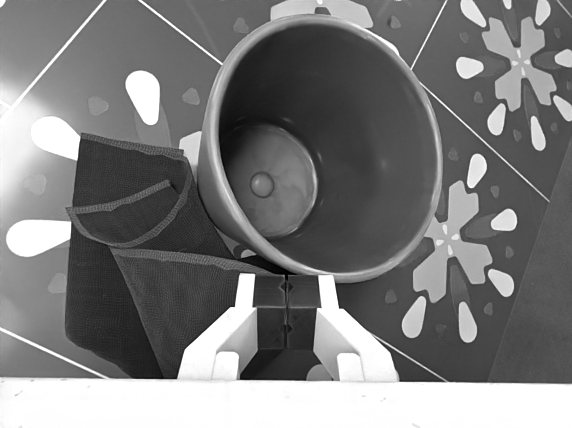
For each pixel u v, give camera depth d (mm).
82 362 206
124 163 219
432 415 82
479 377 310
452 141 320
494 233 330
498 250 330
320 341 122
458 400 85
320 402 84
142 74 230
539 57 372
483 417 82
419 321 292
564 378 1568
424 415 82
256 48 158
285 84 210
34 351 198
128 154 221
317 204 255
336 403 83
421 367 290
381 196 209
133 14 231
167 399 83
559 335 1578
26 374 196
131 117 226
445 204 312
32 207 203
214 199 162
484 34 346
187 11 244
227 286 150
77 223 195
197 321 163
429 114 185
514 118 352
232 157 239
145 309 187
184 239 193
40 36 211
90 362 207
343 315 117
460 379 303
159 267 176
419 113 188
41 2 213
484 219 327
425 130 188
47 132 209
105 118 220
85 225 198
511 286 333
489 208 330
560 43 387
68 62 215
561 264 1618
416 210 186
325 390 87
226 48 252
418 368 288
